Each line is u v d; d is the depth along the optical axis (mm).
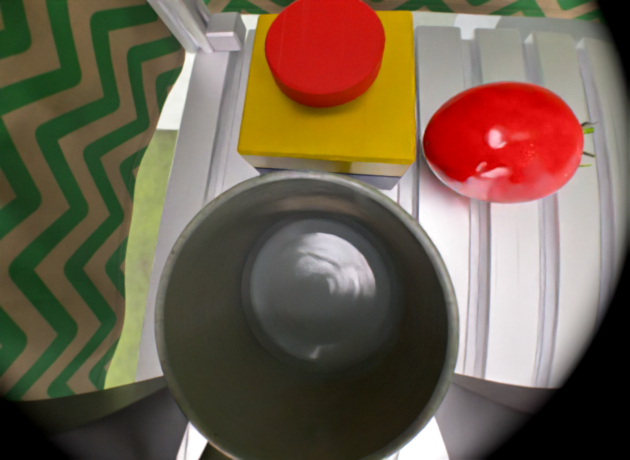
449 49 173
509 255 140
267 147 122
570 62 156
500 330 133
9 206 111
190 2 177
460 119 115
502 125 106
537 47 163
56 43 122
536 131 102
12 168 112
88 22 134
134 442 60
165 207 184
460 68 169
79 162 148
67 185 140
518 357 128
